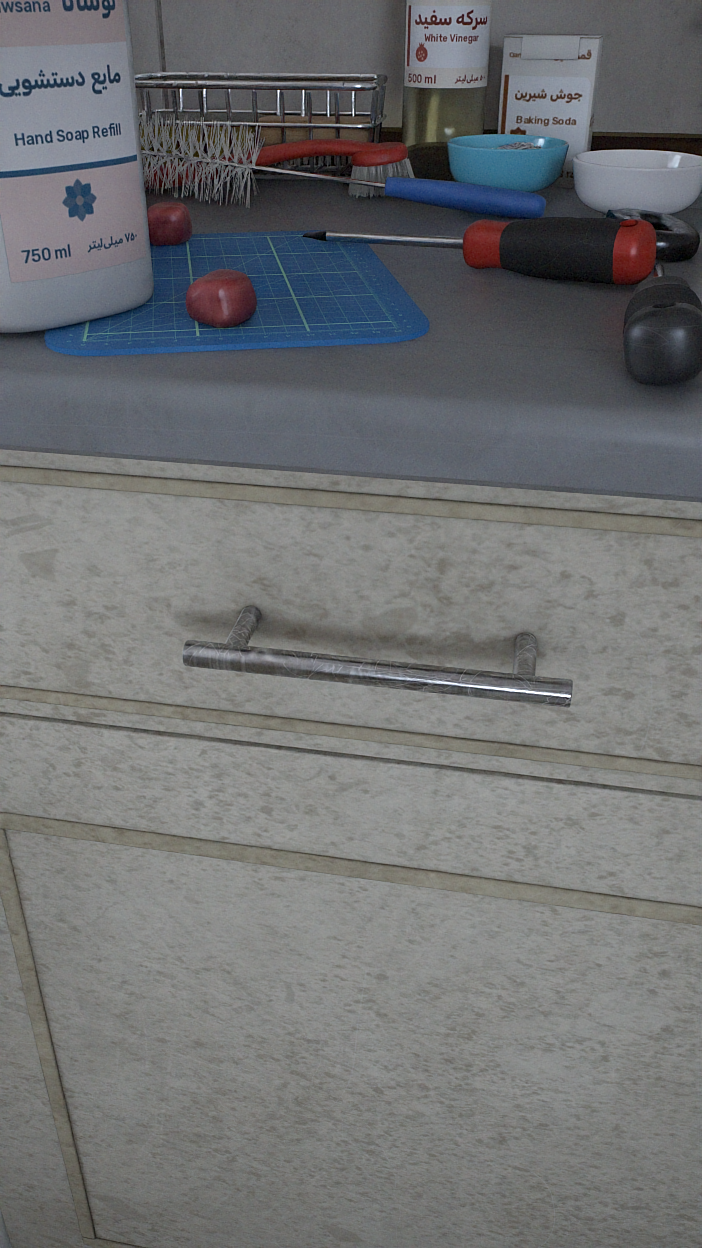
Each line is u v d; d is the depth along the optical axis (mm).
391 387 417
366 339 466
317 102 907
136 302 501
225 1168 741
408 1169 699
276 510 462
